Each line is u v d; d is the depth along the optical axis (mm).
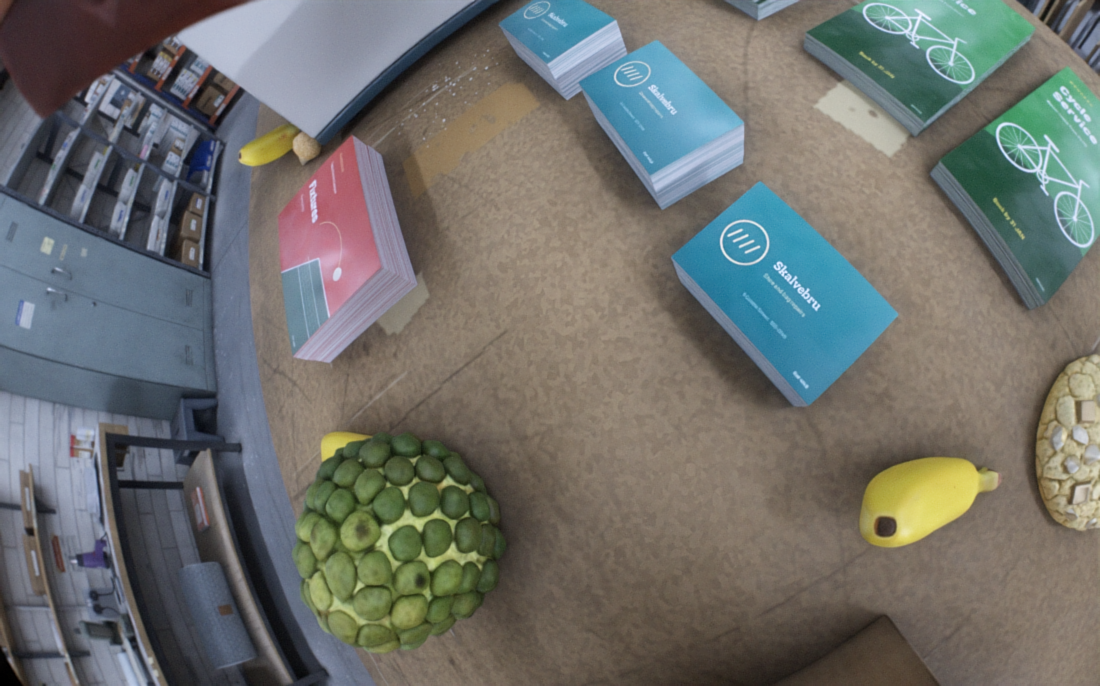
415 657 186
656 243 216
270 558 1261
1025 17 191
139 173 1413
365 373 243
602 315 213
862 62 198
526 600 184
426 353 234
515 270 232
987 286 167
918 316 174
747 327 159
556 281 224
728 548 170
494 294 231
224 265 1885
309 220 249
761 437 180
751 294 162
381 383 238
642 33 259
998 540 134
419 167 277
